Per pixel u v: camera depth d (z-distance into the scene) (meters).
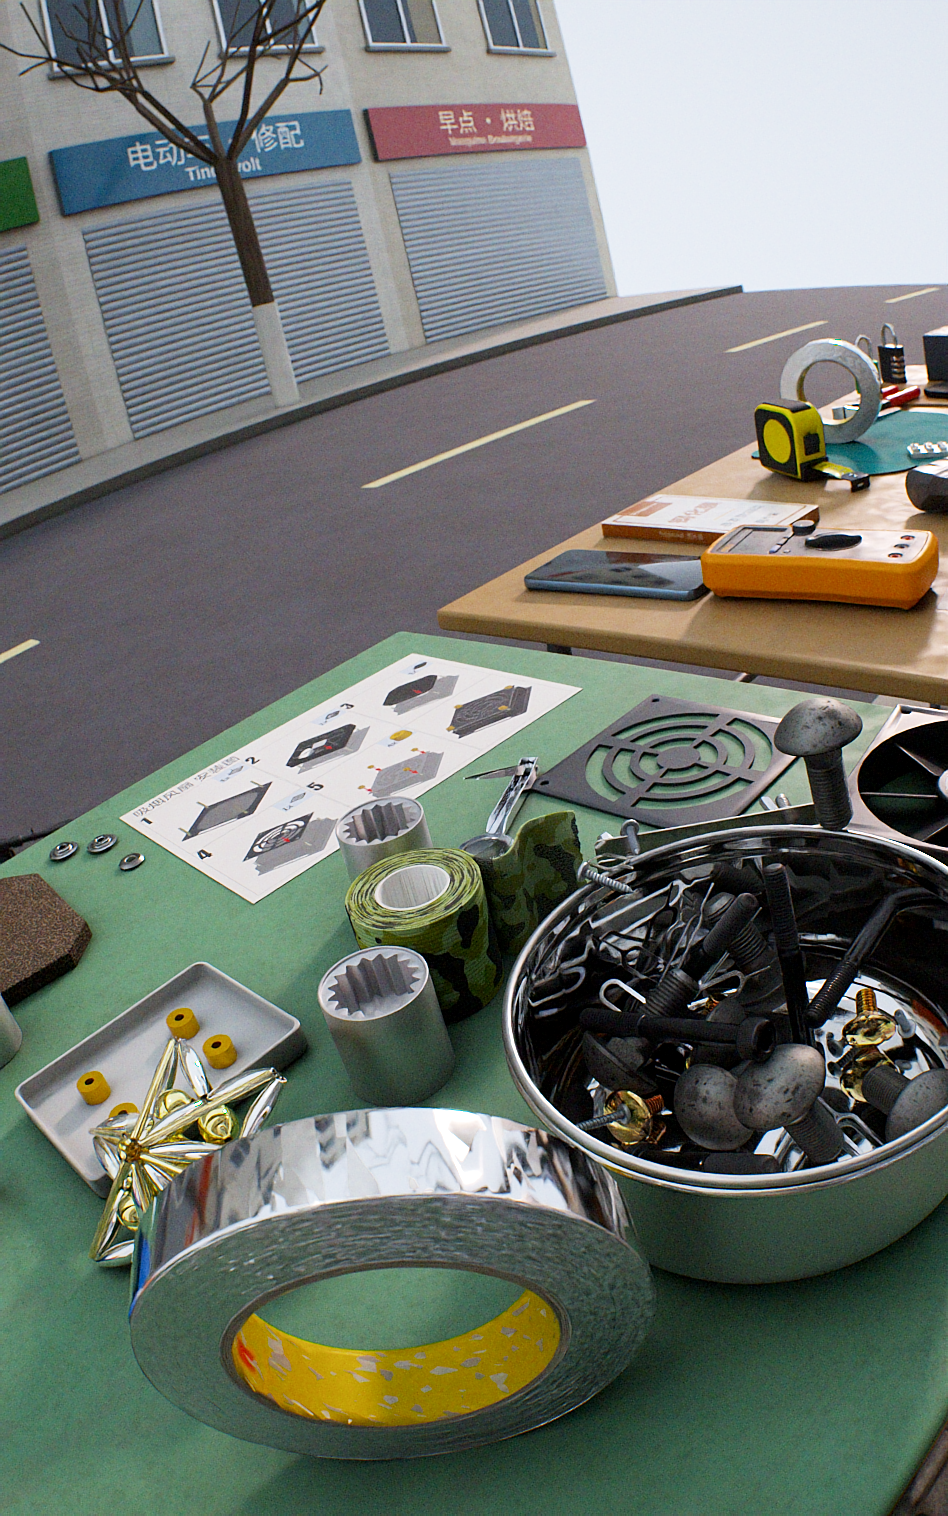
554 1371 0.211
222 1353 0.191
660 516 0.918
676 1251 0.249
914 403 1.250
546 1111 0.256
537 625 0.774
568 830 0.428
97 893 0.542
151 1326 0.184
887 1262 0.249
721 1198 0.229
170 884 0.536
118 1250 0.295
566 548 0.933
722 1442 0.211
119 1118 0.330
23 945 0.488
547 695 0.650
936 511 0.832
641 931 0.362
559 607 0.794
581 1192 0.194
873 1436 0.199
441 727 0.641
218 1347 0.190
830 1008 0.292
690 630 0.699
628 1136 0.312
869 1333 0.229
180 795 0.633
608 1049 0.322
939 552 0.741
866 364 1.039
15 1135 0.371
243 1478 0.223
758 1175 0.219
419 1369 0.231
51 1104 0.381
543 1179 0.190
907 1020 0.311
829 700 0.325
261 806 0.596
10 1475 0.222
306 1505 0.214
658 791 0.519
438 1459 0.224
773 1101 0.268
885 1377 0.215
